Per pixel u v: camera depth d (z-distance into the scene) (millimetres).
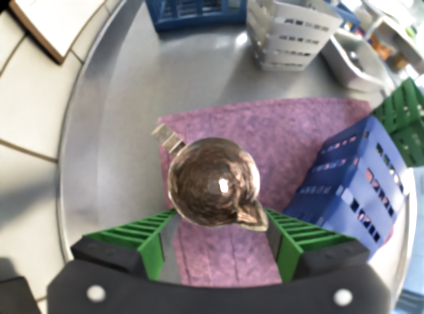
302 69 241
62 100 146
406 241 170
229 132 219
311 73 247
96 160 214
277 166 210
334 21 119
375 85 201
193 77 242
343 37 223
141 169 215
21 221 72
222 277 183
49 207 121
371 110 231
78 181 169
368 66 233
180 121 223
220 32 266
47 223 111
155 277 72
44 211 111
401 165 99
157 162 216
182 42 261
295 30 151
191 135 219
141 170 214
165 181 207
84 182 181
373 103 240
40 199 108
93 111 204
